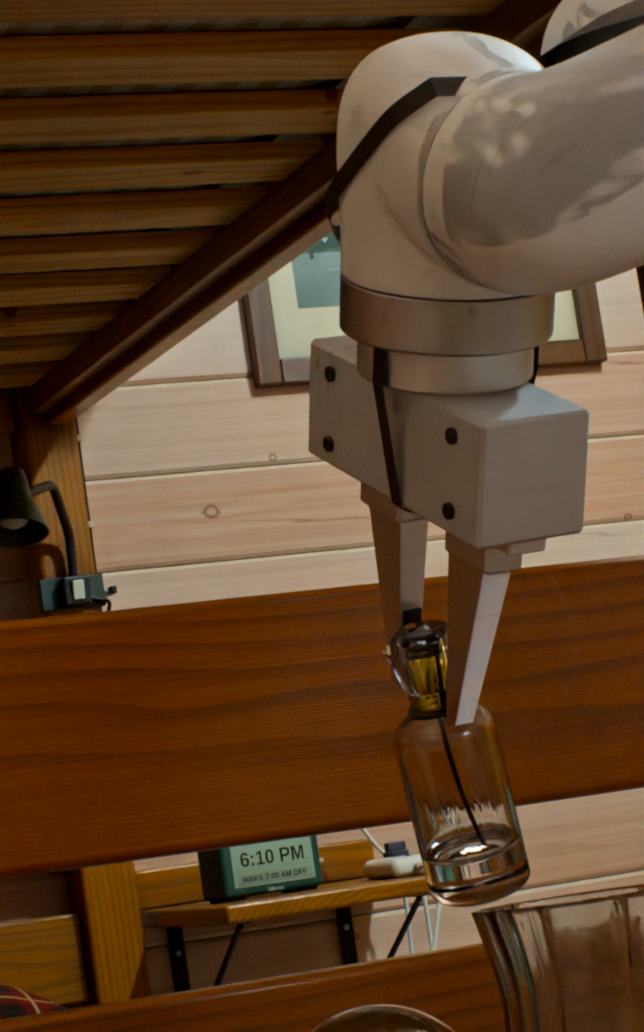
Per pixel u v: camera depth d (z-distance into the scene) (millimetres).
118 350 2861
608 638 1213
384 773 1161
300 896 2934
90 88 2040
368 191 891
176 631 1137
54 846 1101
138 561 3309
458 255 858
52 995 3110
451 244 857
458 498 896
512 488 889
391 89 879
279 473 3399
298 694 1153
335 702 1158
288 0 1832
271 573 3372
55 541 3179
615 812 3495
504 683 1190
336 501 3421
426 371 905
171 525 3333
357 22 1968
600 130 839
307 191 2287
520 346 904
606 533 3560
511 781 1183
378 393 917
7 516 2915
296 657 1155
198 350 3385
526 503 894
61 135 2094
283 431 3410
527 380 925
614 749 1205
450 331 893
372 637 1170
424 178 858
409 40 895
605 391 3595
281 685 1150
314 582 3391
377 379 915
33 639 1113
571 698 1201
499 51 884
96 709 1118
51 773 1106
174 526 3334
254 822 1135
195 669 1137
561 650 1203
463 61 874
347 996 1138
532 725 1192
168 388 3362
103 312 2828
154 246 2538
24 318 2794
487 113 844
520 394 912
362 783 1157
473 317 892
